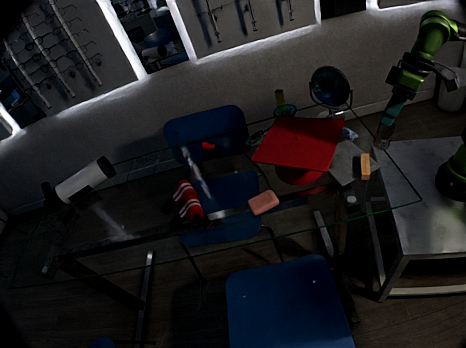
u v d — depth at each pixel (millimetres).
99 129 1917
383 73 1820
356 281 1210
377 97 1970
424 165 934
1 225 2358
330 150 706
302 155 722
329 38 1609
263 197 755
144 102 1806
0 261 2050
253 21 1288
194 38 1455
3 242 2244
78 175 1019
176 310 1353
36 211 2442
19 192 2290
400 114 1962
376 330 1034
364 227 1396
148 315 1370
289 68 1739
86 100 1643
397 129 1855
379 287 1157
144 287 1453
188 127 1173
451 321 949
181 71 1676
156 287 1485
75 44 1260
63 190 997
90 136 1952
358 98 1963
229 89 1808
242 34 1468
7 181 2168
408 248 742
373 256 1270
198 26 1408
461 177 745
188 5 1321
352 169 772
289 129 825
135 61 1588
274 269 924
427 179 888
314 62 1723
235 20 1406
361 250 1311
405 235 773
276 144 789
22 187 2248
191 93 1799
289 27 1462
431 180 880
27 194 2323
